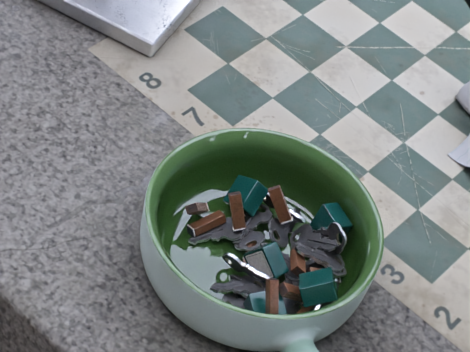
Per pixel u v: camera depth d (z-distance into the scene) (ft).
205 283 2.807
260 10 3.480
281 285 2.715
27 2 3.313
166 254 2.651
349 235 2.917
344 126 3.253
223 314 2.607
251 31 3.416
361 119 3.283
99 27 3.277
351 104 3.312
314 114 3.259
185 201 2.936
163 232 2.865
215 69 3.292
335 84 3.349
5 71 3.137
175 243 2.862
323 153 2.928
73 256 2.815
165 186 2.813
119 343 2.692
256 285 2.800
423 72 3.451
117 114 3.120
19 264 2.771
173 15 3.315
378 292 2.925
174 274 2.620
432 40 3.546
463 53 3.537
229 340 2.670
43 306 2.713
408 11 3.608
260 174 2.998
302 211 2.996
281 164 2.972
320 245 2.875
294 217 2.936
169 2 3.344
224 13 3.441
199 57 3.309
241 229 2.868
